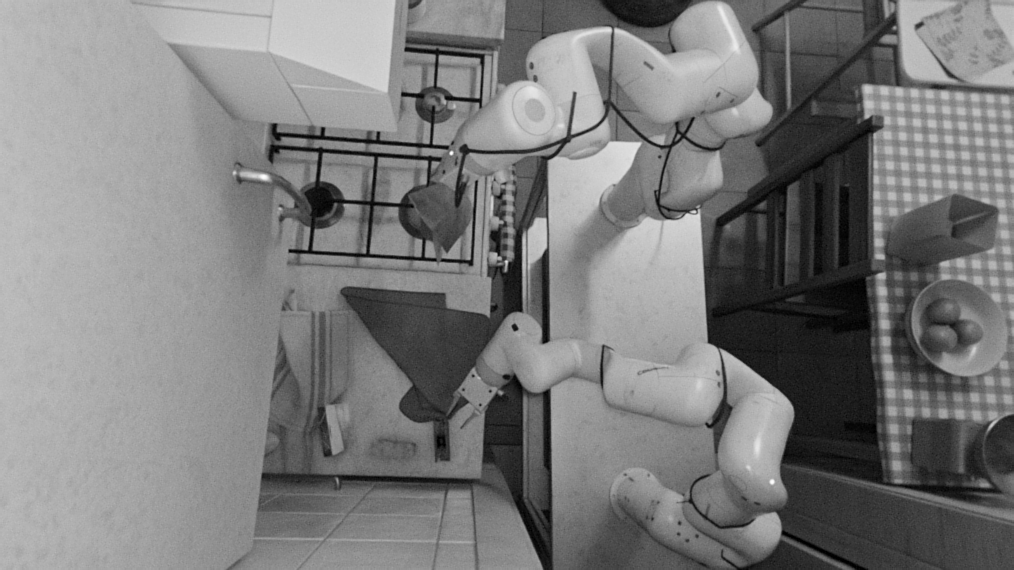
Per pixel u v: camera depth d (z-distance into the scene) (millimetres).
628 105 2384
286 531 782
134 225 389
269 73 473
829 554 1837
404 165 1372
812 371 2247
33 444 311
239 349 578
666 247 1426
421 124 1394
